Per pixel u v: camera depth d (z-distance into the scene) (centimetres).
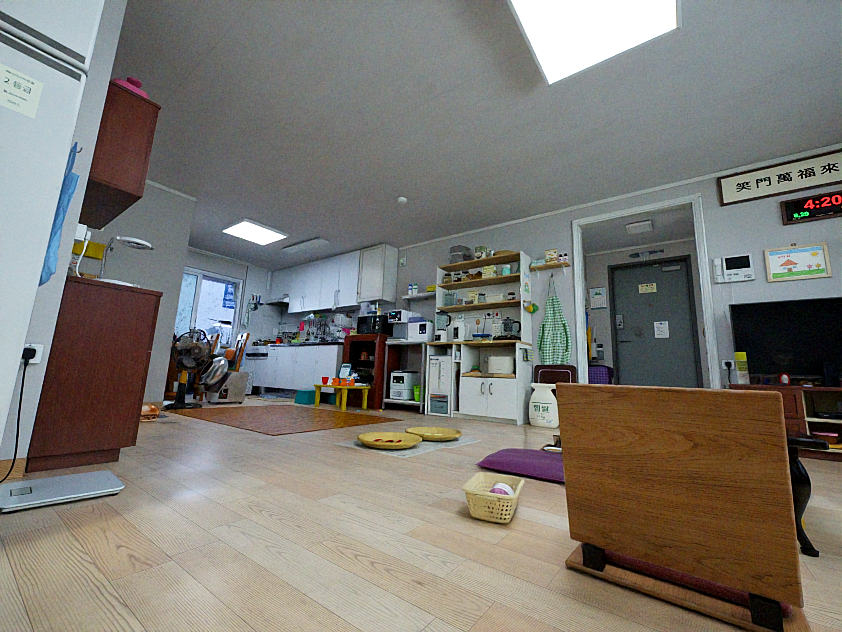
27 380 134.3
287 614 63.0
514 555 87.5
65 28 93.8
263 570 76.5
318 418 328.8
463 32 196.7
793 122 252.7
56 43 92.1
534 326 391.2
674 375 449.0
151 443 197.1
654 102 239.9
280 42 207.1
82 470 142.5
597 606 68.8
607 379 412.1
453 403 388.5
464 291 449.0
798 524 97.4
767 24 185.8
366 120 267.9
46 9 91.1
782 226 284.6
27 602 63.4
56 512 101.7
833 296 261.9
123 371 160.1
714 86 225.3
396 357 481.1
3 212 82.7
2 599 63.9
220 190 382.1
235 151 312.6
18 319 83.4
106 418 154.3
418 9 185.4
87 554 80.1
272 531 95.3
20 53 86.8
